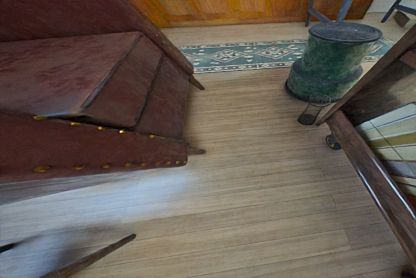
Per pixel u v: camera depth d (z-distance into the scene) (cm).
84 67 27.8
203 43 126.9
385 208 27.9
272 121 66.2
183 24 153.7
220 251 37.1
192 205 44.0
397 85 25.1
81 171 17.6
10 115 14.1
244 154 55.3
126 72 30.8
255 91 81.1
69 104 20.8
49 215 42.6
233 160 53.7
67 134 17.3
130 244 38.1
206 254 36.7
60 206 44.1
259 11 149.7
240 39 132.4
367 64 100.3
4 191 17.2
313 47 47.2
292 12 154.2
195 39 133.2
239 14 149.9
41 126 15.6
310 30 45.8
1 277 34.3
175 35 140.5
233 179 49.1
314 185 47.6
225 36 137.7
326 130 62.6
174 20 148.4
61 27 37.9
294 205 43.8
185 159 36.9
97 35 39.3
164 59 50.3
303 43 124.3
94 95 23.0
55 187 23.1
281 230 39.8
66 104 20.8
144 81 35.0
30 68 27.7
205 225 40.7
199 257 36.4
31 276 34.4
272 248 37.4
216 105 73.7
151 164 26.9
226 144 58.3
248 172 50.6
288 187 47.2
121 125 26.1
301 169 51.2
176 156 34.0
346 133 33.9
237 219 41.6
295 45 121.6
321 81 56.1
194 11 142.0
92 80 24.8
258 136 60.7
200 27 156.0
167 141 33.1
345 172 50.4
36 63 29.0
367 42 40.6
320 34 43.4
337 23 50.1
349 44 40.4
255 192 46.3
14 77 25.6
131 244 38.1
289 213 42.5
